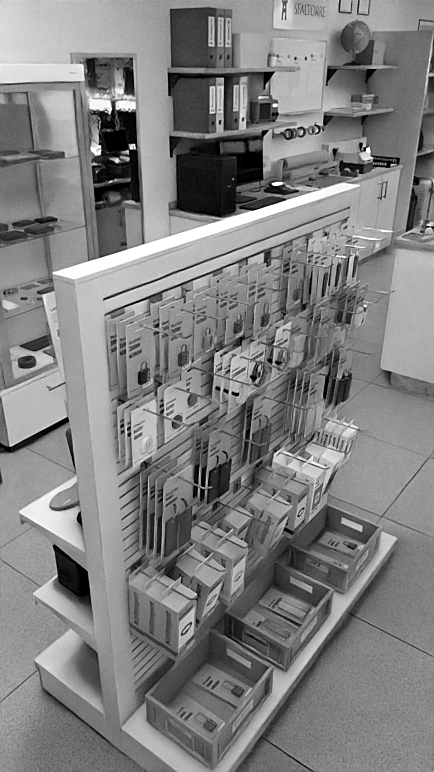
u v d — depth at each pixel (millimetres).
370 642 2238
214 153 4559
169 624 1572
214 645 1983
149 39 3766
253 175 4655
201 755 1717
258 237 1669
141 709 1862
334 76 5606
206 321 1491
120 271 1287
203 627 2065
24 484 3053
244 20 4412
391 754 1879
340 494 2994
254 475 2052
